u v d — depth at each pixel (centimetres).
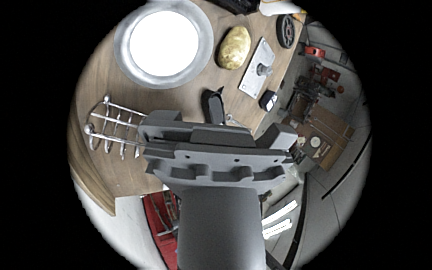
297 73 219.7
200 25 9.4
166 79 13.0
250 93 27.8
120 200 26.2
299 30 20.2
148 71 11.0
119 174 17.2
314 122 255.3
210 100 18.3
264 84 30.1
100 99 8.3
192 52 12.9
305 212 154.7
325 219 83.6
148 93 13.8
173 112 5.0
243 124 36.8
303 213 158.3
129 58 7.7
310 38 137.6
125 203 31.5
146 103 14.6
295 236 107.2
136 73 9.3
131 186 21.6
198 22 8.9
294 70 199.3
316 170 321.7
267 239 196.0
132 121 14.4
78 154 6.2
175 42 10.3
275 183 5.1
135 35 6.2
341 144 176.5
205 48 12.4
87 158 8.9
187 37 10.7
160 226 77.9
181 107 19.5
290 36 18.9
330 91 277.8
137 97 12.9
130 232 21.8
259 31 15.9
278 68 28.9
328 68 190.8
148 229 65.9
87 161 8.7
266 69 21.0
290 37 19.1
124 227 18.9
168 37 9.2
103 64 5.9
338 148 185.0
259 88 28.7
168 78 13.2
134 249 15.8
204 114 23.7
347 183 86.8
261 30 15.9
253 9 8.0
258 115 39.6
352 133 142.5
